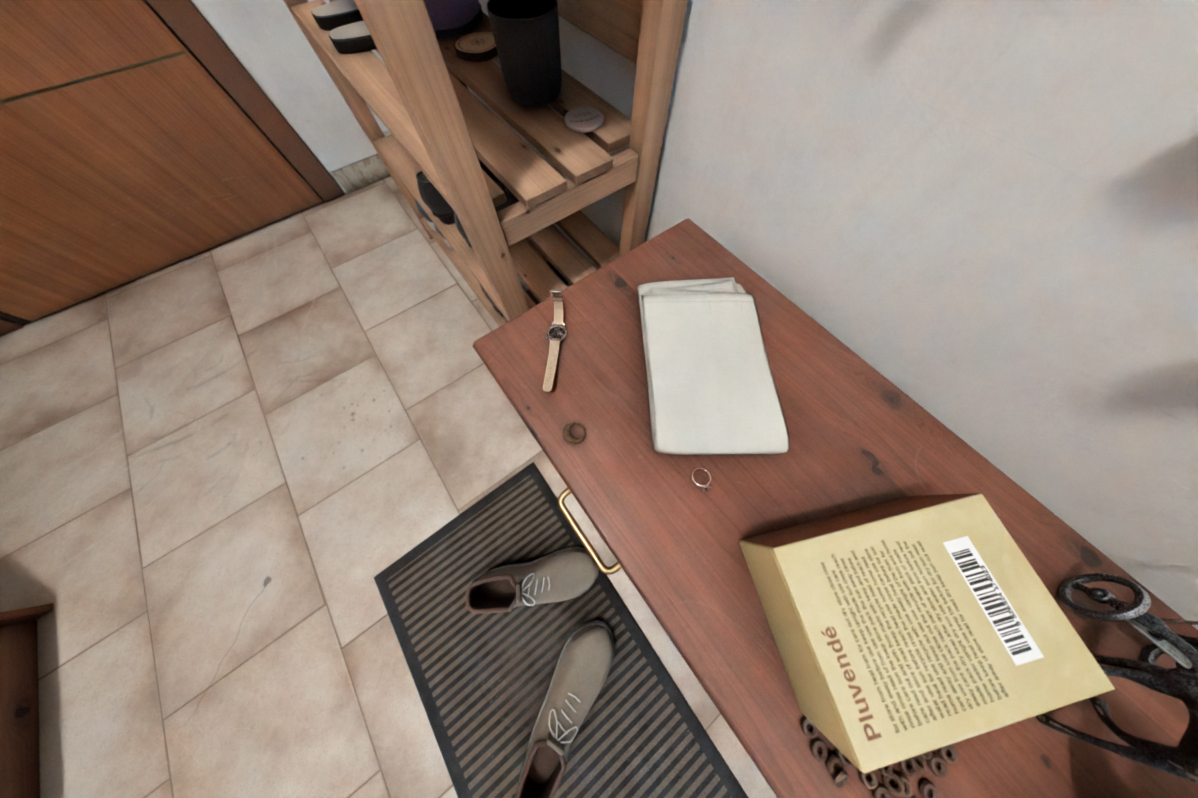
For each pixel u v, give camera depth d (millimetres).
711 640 258
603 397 345
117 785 557
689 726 579
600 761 561
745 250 430
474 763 561
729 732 578
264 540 713
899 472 310
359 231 1104
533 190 371
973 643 208
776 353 365
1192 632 258
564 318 387
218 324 951
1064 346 243
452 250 950
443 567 683
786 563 228
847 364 359
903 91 236
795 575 225
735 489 305
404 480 763
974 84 210
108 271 965
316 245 1079
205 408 842
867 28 233
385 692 605
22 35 649
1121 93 173
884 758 187
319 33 536
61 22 662
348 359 899
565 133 416
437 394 854
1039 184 211
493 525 716
